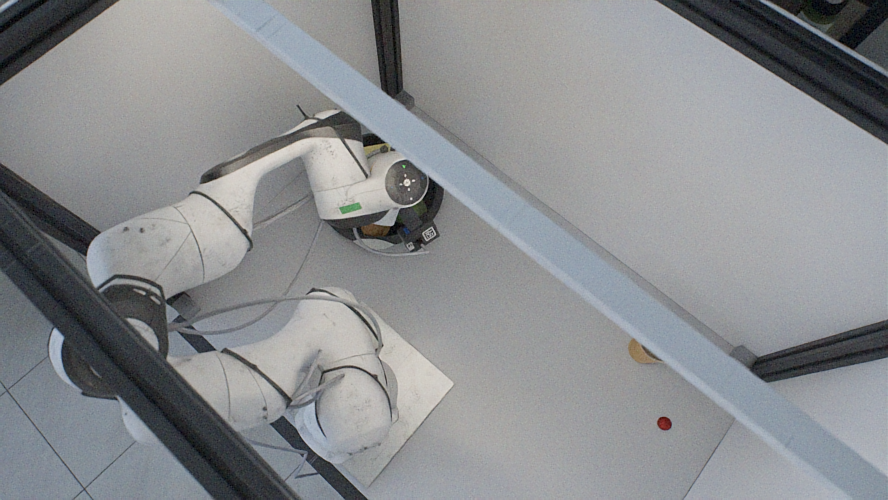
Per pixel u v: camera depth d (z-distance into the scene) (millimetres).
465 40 1086
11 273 511
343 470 1134
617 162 1039
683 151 900
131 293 628
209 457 467
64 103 749
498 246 1310
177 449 461
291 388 762
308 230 1317
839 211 778
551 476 1137
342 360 819
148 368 483
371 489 1123
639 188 1051
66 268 516
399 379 1190
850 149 698
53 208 795
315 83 580
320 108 1251
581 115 1011
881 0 737
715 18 658
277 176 1294
